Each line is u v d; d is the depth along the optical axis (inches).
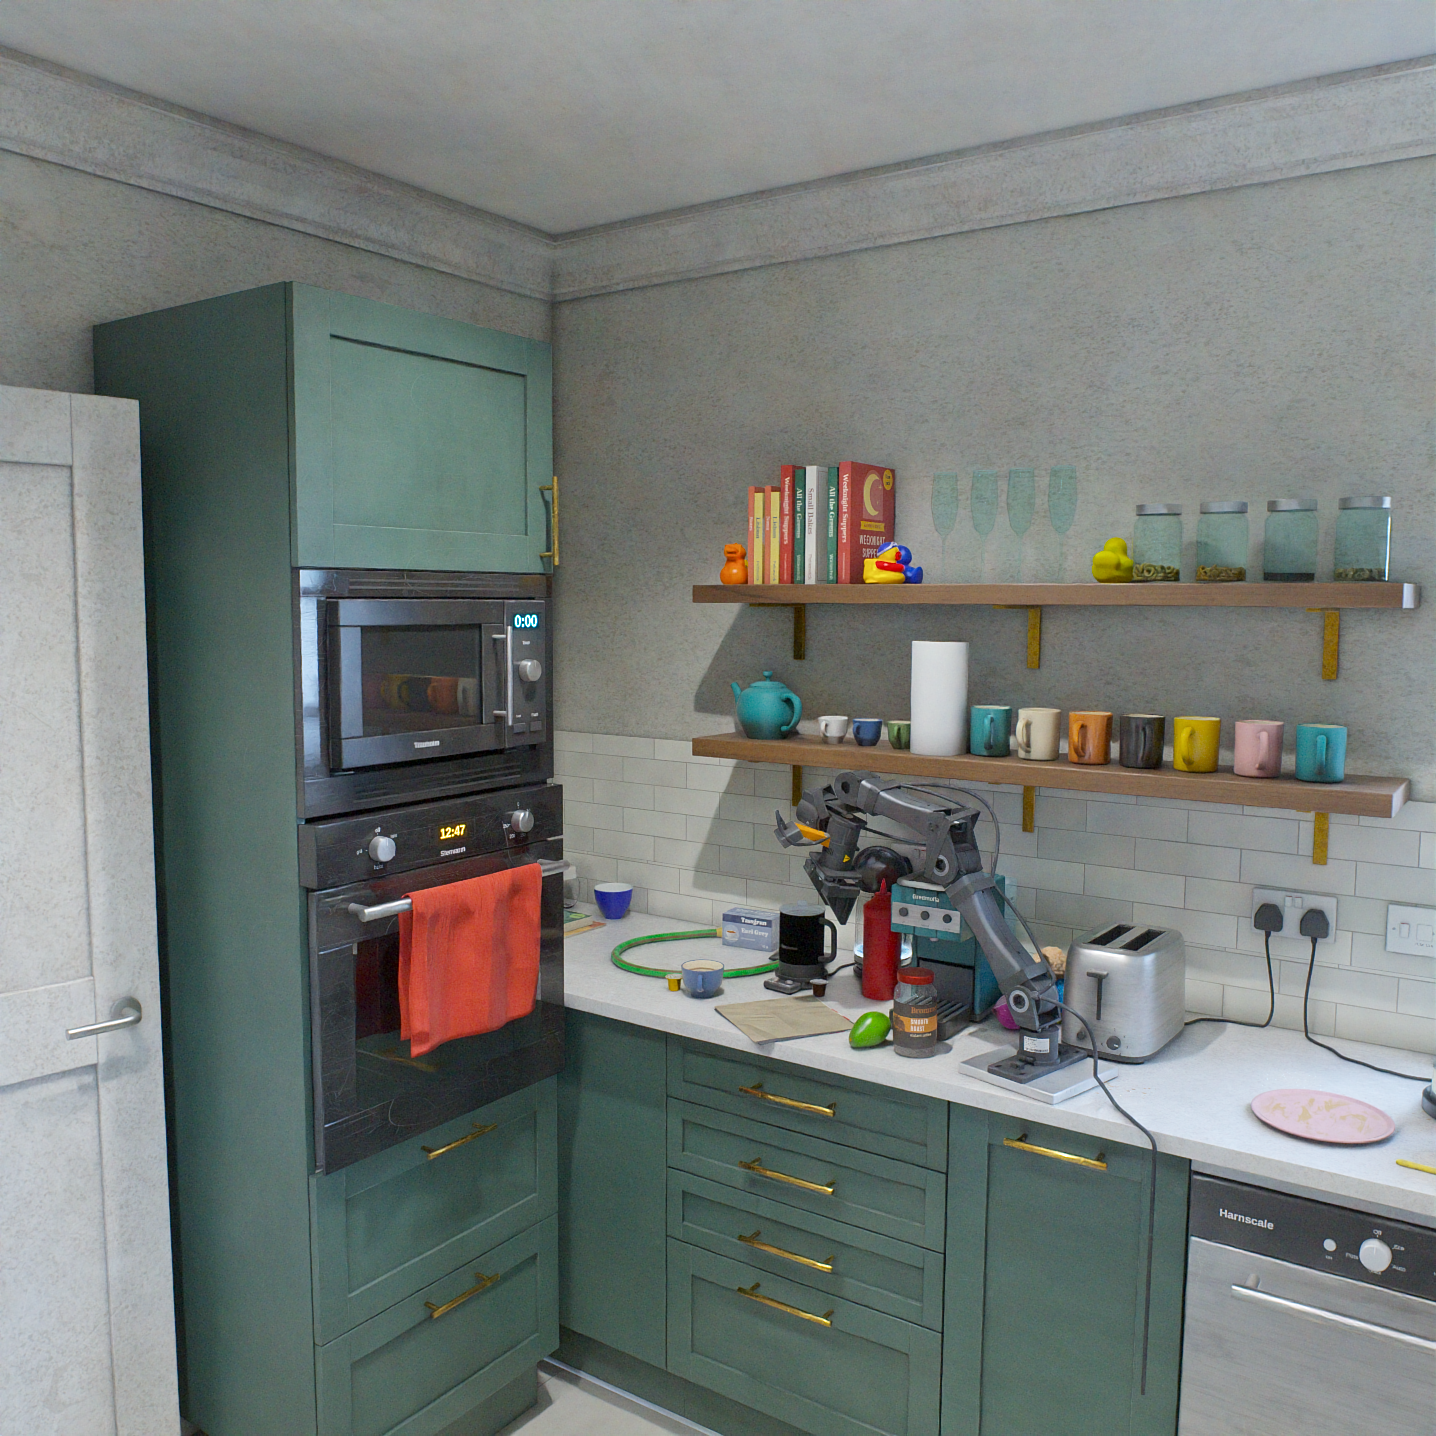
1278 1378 73.22
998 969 84.93
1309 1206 71.46
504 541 93.60
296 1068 82.76
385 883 84.92
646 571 124.91
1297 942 92.66
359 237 108.45
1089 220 97.76
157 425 86.49
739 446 117.66
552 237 122.61
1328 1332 71.46
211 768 85.71
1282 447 91.10
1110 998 86.44
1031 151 96.35
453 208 112.13
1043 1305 82.29
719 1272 97.04
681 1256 99.08
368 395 82.98
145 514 88.07
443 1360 93.54
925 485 107.29
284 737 80.89
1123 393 97.29
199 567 84.84
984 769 96.24
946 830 86.70
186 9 75.21
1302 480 90.50
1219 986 96.10
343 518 81.92
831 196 106.82
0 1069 79.90
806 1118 91.45
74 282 89.10
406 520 86.24
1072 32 78.01
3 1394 81.57
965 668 99.89
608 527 127.25
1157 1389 77.98
